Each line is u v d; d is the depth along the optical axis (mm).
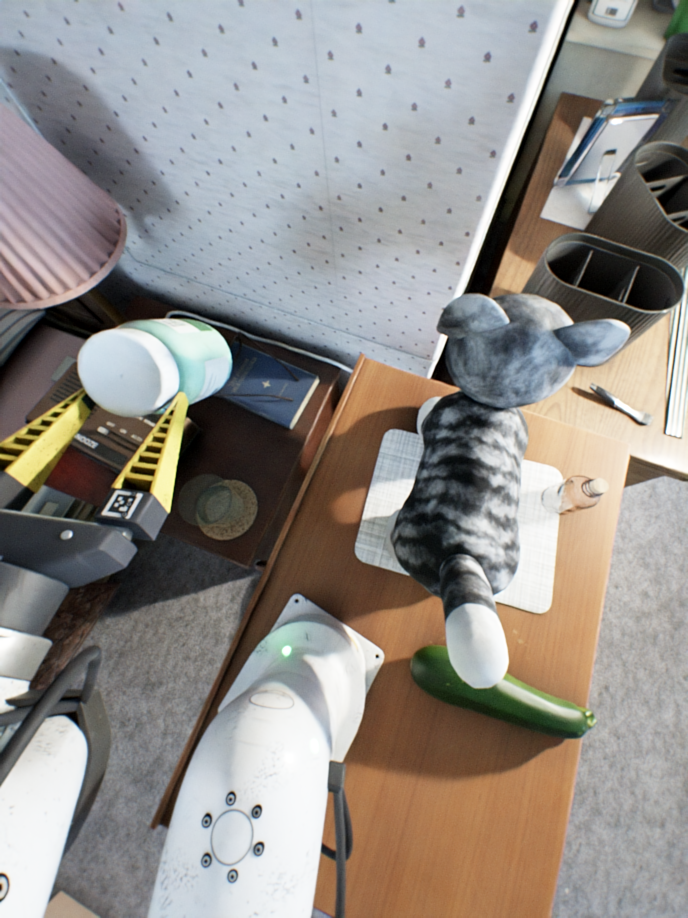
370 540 491
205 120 398
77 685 1107
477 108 302
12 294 450
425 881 390
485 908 383
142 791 1029
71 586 251
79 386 636
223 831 178
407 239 433
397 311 550
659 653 1115
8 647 206
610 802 1010
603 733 1057
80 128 471
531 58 265
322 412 707
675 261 765
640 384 811
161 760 1049
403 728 429
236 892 172
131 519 250
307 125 362
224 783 186
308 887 191
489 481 345
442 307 509
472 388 351
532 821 403
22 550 231
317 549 489
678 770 1030
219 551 616
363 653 447
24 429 292
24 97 460
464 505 340
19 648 210
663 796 1013
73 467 664
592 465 521
